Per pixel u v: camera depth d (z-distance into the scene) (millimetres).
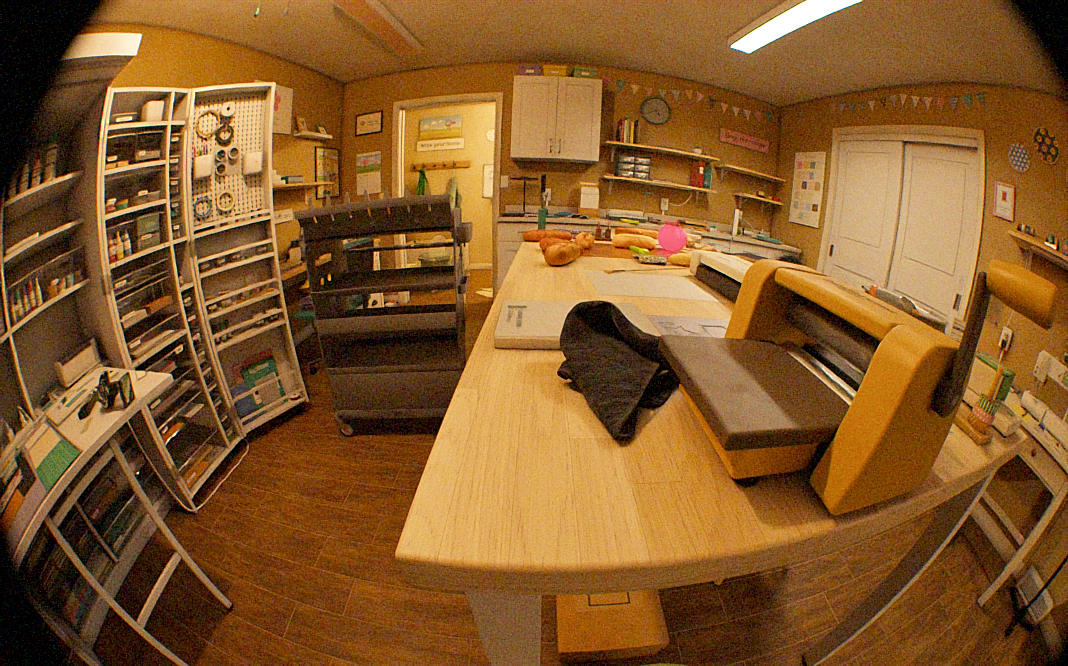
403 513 1241
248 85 868
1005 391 271
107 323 546
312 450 1483
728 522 213
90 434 293
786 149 2811
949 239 1220
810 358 317
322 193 2662
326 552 1009
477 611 262
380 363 1574
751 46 1565
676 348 319
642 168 2928
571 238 1432
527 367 408
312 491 1254
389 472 1432
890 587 479
